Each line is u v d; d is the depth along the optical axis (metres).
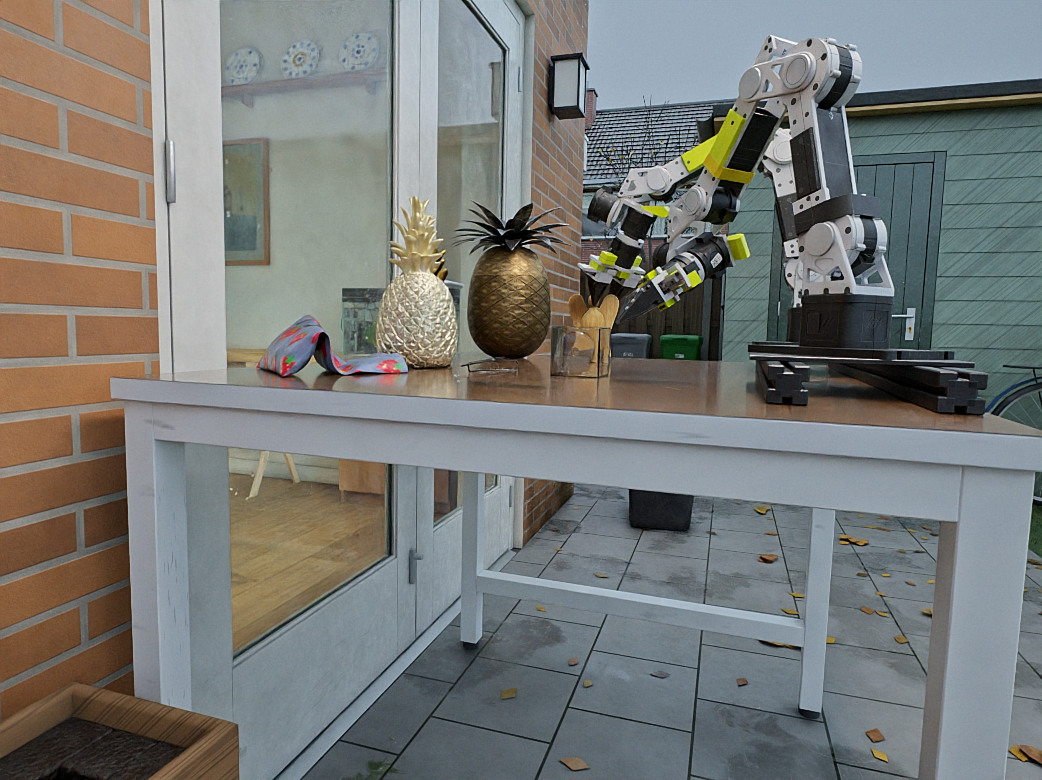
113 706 0.725
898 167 3.865
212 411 0.765
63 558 0.810
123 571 0.893
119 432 0.876
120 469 0.881
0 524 0.737
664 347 7.739
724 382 0.937
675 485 0.590
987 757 0.524
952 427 0.522
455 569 2.138
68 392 0.805
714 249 1.038
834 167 0.835
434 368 1.102
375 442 0.693
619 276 1.362
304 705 1.377
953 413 0.618
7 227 0.728
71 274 0.801
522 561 2.569
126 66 0.859
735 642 1.937
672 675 1.744
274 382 0.779
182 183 1.004
